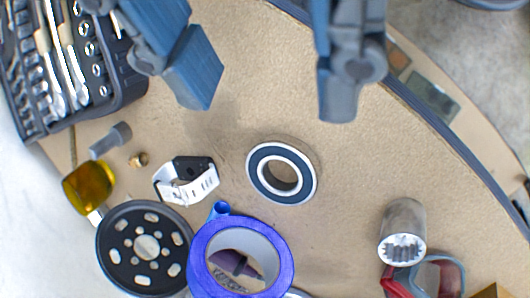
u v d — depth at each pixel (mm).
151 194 403
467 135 806
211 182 292
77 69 283
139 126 333
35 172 548
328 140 240
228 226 304
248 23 212
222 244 322
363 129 222
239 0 203
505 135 881
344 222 280
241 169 298
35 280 397
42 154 589
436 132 207
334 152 244
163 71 87
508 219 198
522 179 759
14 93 482
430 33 848
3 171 479
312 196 256
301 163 242
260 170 264
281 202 276
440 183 215
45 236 477
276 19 202
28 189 509
